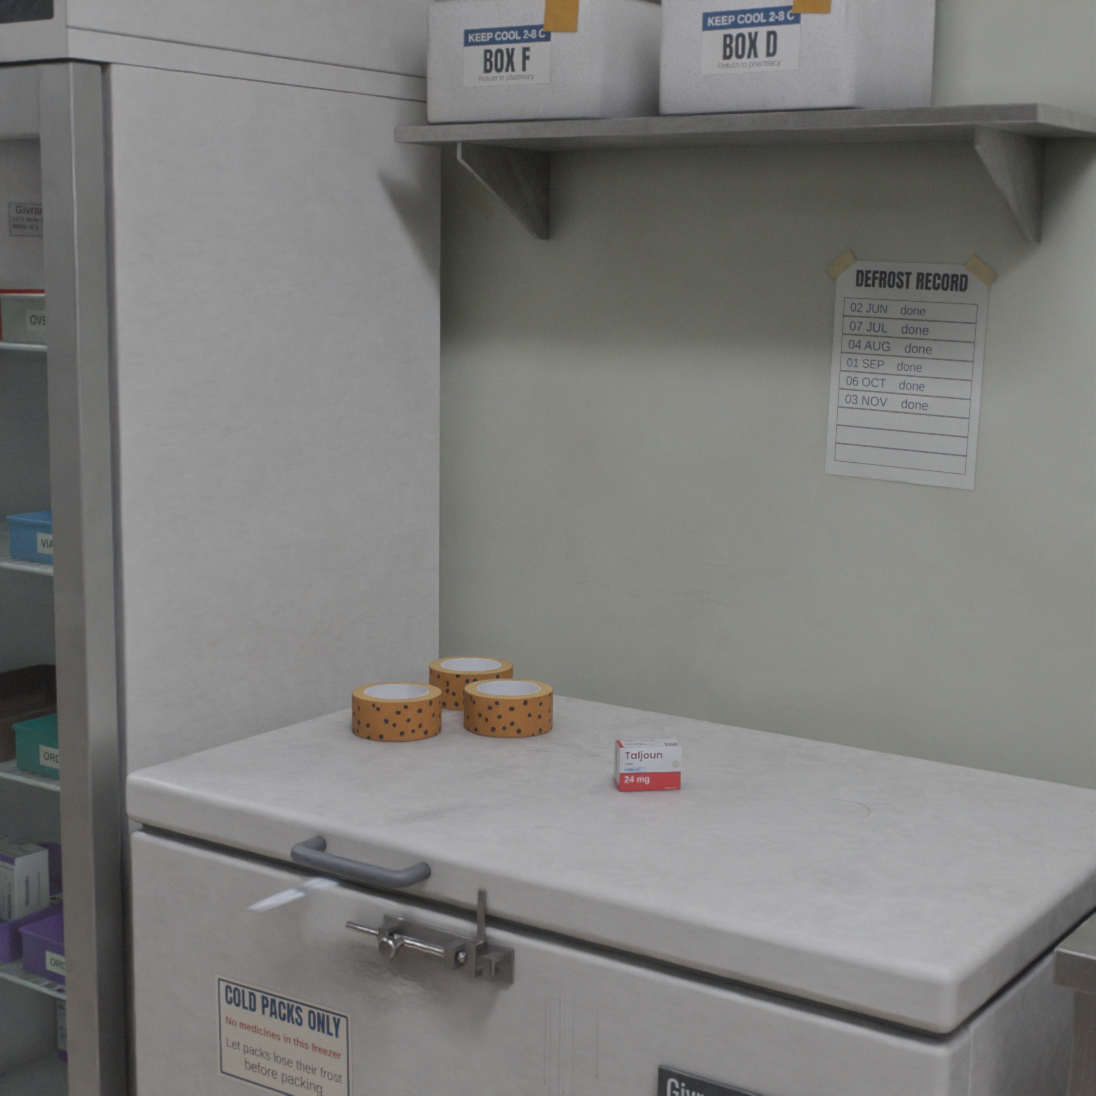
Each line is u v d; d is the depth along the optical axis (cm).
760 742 225.3
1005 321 217.7
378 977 190.4
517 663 265.5
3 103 207.2
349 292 241.5
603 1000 174.1
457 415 266.2
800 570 237.4
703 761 216.4
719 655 245.9
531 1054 180.0
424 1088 188.6
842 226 228.1
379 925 189.4
